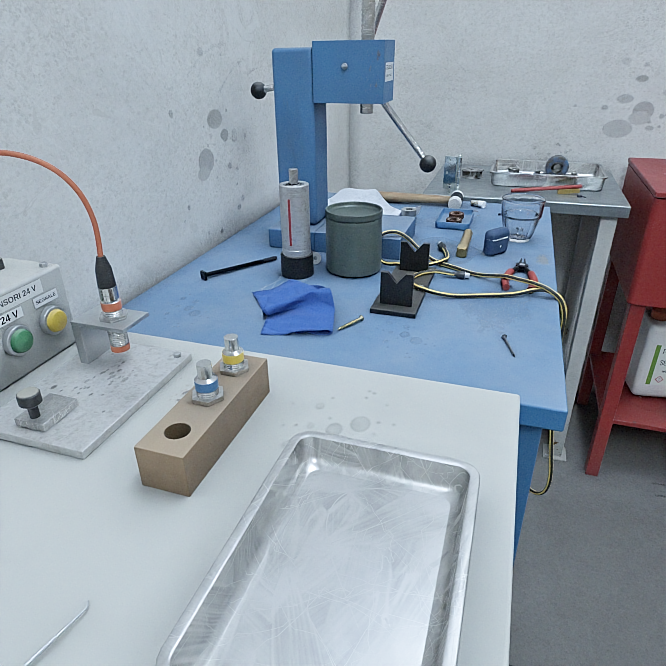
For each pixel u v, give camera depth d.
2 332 0.501
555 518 1.529
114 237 0.846
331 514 0.368
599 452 1.634
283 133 1.037
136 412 0.479
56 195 0.727
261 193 1.318
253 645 0.288
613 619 1.260
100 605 0.313
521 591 1.327
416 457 0.385
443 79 1.754
